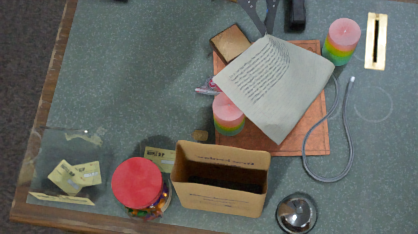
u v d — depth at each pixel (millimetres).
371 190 1211
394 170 1223
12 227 2151
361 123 1262
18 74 2363
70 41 1364
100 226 1215
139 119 1290
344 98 1275
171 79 1319
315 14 1358
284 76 1148
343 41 1220
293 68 1161
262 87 1151
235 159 1077
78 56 1350
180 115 1288
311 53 1231
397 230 1181
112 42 1358
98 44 1358
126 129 1283
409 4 1355
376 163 1230
